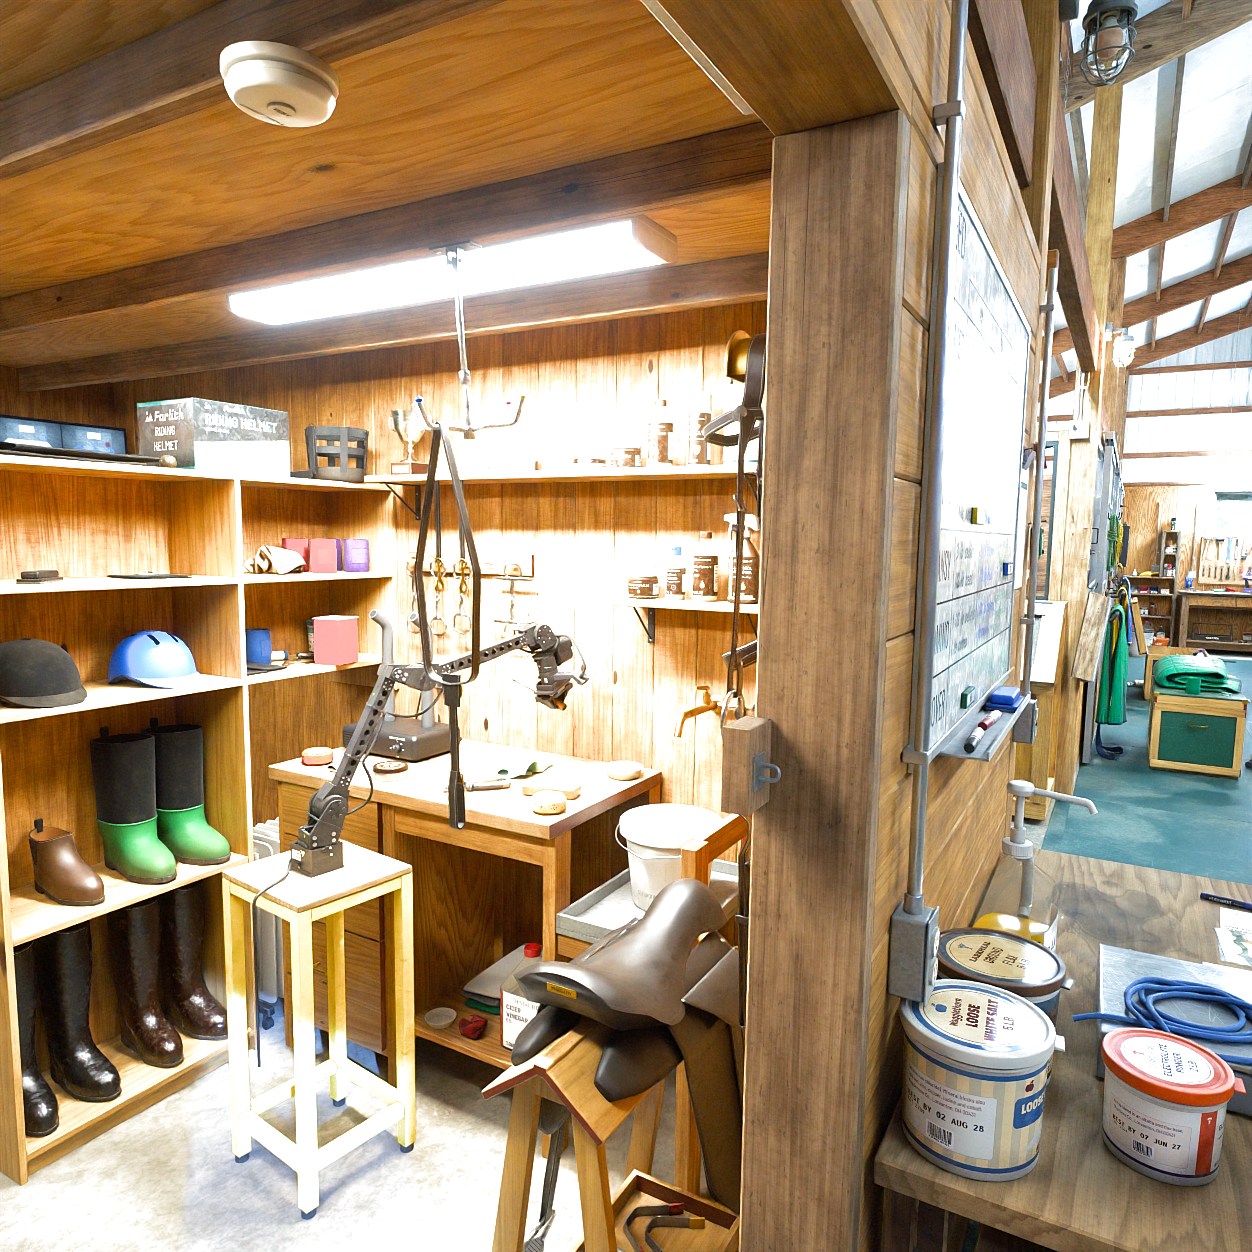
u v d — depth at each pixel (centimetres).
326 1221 204.7
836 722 97.7
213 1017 265.3
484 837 227.5
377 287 208.1
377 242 174.7
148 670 242.7
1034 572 215.5
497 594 289.7
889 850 106.7
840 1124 101.7
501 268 191.0
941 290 101.6
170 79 112.0
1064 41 483.4
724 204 168.6
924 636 105.9
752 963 105.4
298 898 200.4
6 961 208.1
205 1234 200.4
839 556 95.9
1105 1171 103.5
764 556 100.2
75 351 317.1
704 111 131.9
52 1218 204.4
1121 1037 110.4
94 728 254.7
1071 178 294.5
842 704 97.2
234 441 255.2
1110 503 714.6
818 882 100.4
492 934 291.7
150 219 181.2
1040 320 213.0
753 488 242.5
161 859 244.9
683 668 258.1
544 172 154.4
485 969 282.7
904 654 106.7
